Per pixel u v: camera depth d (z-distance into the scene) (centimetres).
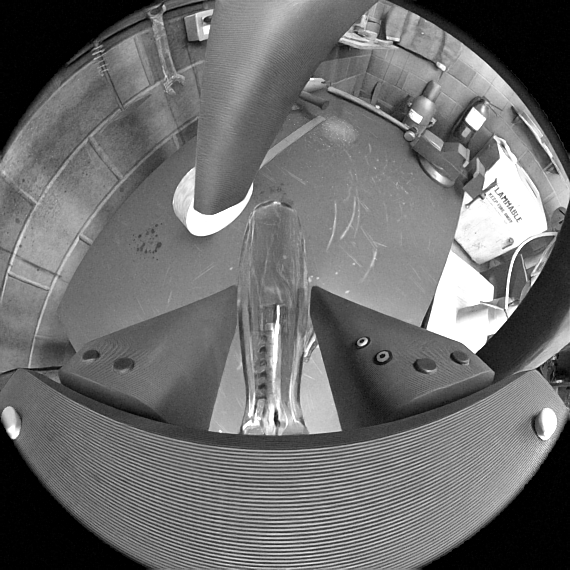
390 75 91.3
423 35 34.2
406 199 48.1
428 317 54.1
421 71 70.5
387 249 44.6
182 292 41.0
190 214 32.9
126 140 37.6
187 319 5.4
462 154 38.2
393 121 54.2
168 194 46.0
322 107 47.9
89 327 38.0
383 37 58.8
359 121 54.8
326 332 6.9
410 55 62.4
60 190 27.8
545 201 58.8
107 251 42.3
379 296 42.2
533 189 58.5
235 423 35.9
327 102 47.3
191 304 6.8
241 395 37.2
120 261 41.9
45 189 22.9
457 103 73.8
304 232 44.6
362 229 45.3
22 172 12.3
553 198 47.6
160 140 47.8
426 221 47.0
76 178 30.8
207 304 6.8
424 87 82.3
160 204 45.3
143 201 45.5
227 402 36.8
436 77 66.6
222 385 37.5
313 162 49.1
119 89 22.9
